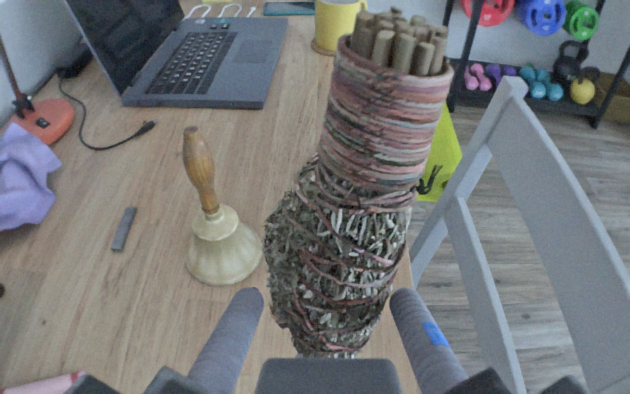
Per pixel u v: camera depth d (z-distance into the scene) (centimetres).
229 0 89.3
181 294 36.7
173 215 43.4
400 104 10.6
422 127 11.3
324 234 15.0
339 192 13.9
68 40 74.5
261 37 71.1
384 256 15.7
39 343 31.9
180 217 43.2
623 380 22.8
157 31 67.4
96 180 47.0
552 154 35.5
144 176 47.6
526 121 39.8
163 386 10.2
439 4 187.2
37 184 43.3
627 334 23.8
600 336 26.7
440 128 150.8
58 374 30.1
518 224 138.6
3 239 40.0
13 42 57.1
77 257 39.0
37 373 29.9
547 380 98.0
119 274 37.8
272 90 61.0
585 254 29.9
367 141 11.7
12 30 56.2
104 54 52.8
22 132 44.5
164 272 38.3
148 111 57.2
